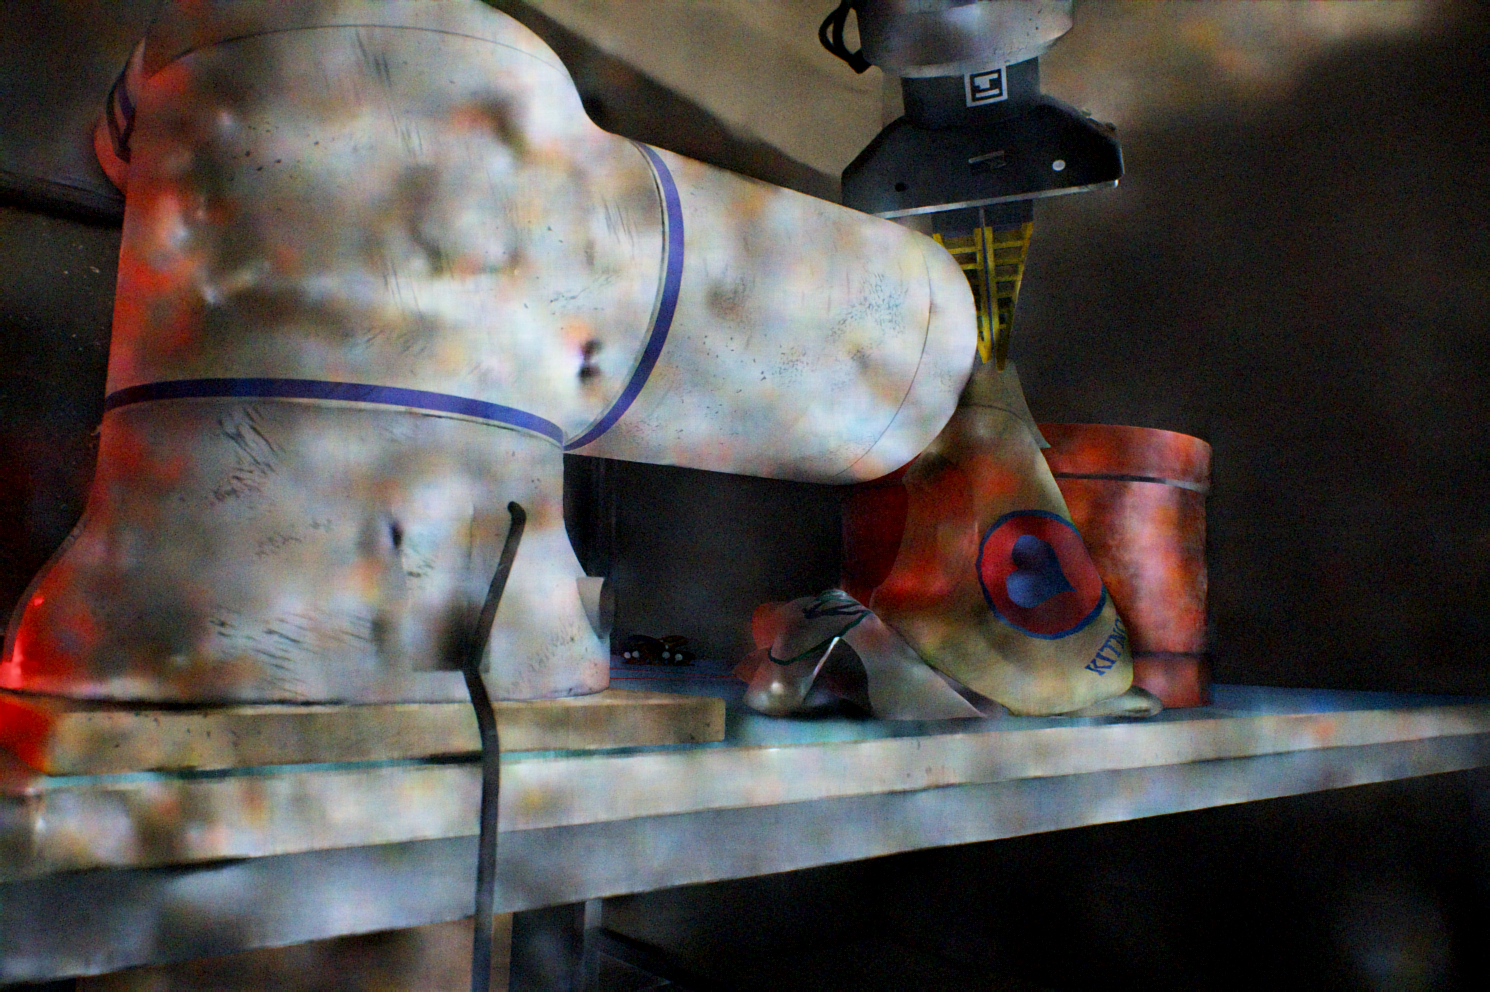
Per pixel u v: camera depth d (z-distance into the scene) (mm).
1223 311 1988
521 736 342
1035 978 2125
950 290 512
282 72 357
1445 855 1641
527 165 391
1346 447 1807
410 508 350
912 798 441
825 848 411
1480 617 1640
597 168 411
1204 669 668
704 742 389
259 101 356
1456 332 1705
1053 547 586
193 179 358
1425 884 1656
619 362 423
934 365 504
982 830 465
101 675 315
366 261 354
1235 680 1901
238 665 311
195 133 361
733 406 463
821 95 2562
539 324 396
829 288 465
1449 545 1681
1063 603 577
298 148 354
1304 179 1906
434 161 367
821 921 2337
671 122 2271
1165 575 653
